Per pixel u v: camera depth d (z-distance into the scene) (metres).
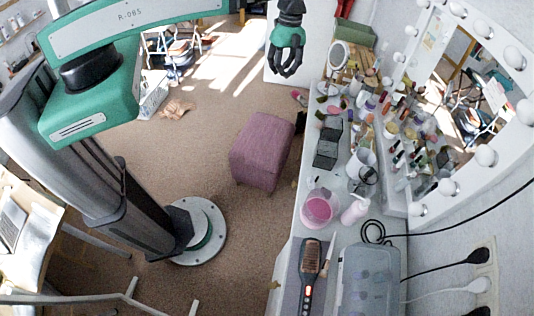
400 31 0.915
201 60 2.485
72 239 1.222
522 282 0.173
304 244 0.608
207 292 1.166
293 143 1.814
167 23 0.329
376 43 1.294
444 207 0.461
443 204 0.468
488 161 0.296
